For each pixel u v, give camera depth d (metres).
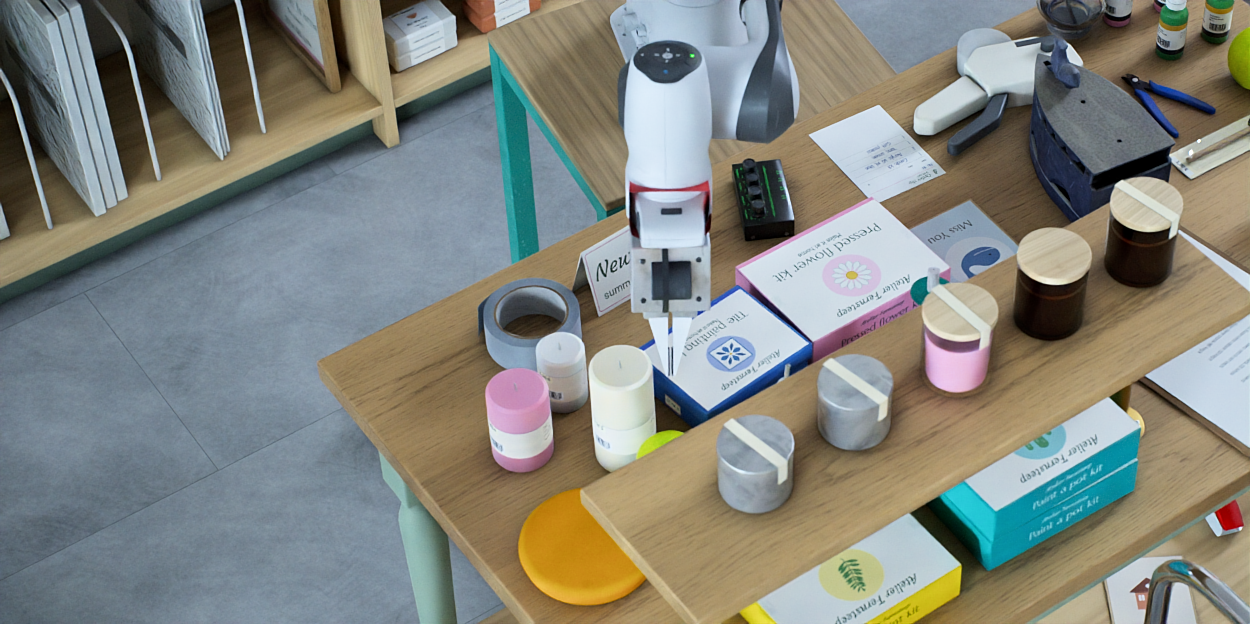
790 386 2.593
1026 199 3.127
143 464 3.897
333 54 4.285
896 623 2.659
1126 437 2.729
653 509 2.483
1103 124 3.058
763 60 2.642
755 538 2.457
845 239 3.010
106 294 4.150
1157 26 3.352
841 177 3.157
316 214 4.275
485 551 2.755
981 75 3.224
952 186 3.144
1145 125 3.056
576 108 3.419
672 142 2.567
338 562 3.761
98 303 4.136
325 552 3.775
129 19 4.322
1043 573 2.726
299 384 4.008
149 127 4.118
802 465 2.520
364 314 4.113
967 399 2.578
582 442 2.861
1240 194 3.129
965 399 2.578
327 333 4.084
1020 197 3.129
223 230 4.251
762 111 2.634
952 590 2.692
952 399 2.578
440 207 4.284
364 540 3.789
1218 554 3.431
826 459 2.525
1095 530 2.766
